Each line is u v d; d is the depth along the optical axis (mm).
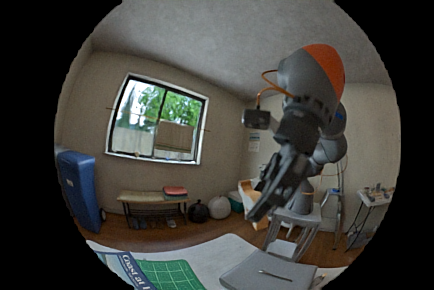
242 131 2477
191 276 127
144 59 1023
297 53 128
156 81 1275
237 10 481
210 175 1888
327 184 1042
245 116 159
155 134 1360
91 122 573
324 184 1080
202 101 1926
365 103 572
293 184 89
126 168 977
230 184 2215
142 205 1055
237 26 692
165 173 1364
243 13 511
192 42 927
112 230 383
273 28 625
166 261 161
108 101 755
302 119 122
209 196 1856
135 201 788
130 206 918
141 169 1128
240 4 401
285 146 149
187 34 787
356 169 698
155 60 1143
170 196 1113
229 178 2197
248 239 1019
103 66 520
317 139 119
